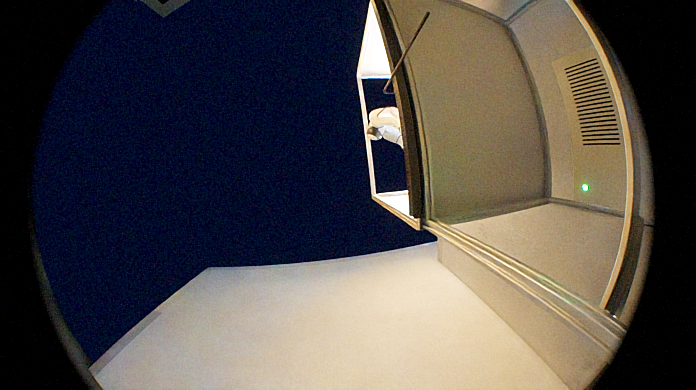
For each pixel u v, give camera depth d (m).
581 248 0.450
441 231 0.500
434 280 2.109
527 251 0.932
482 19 0.503
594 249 0.348
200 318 1.690
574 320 0.078
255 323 1.714
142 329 1.162
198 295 2.224
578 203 0.405
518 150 0.606
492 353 0.840
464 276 1.852
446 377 0.819
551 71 0.429
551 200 0.591
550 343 0.496
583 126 0.164
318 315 1.840
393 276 2.428
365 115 1.537
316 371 1.101
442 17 0.518
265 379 0.992
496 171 0.619
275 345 1.398
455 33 0.531
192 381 0.778
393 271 2.561
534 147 0.602
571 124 0.202
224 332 1.513
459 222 0.609
